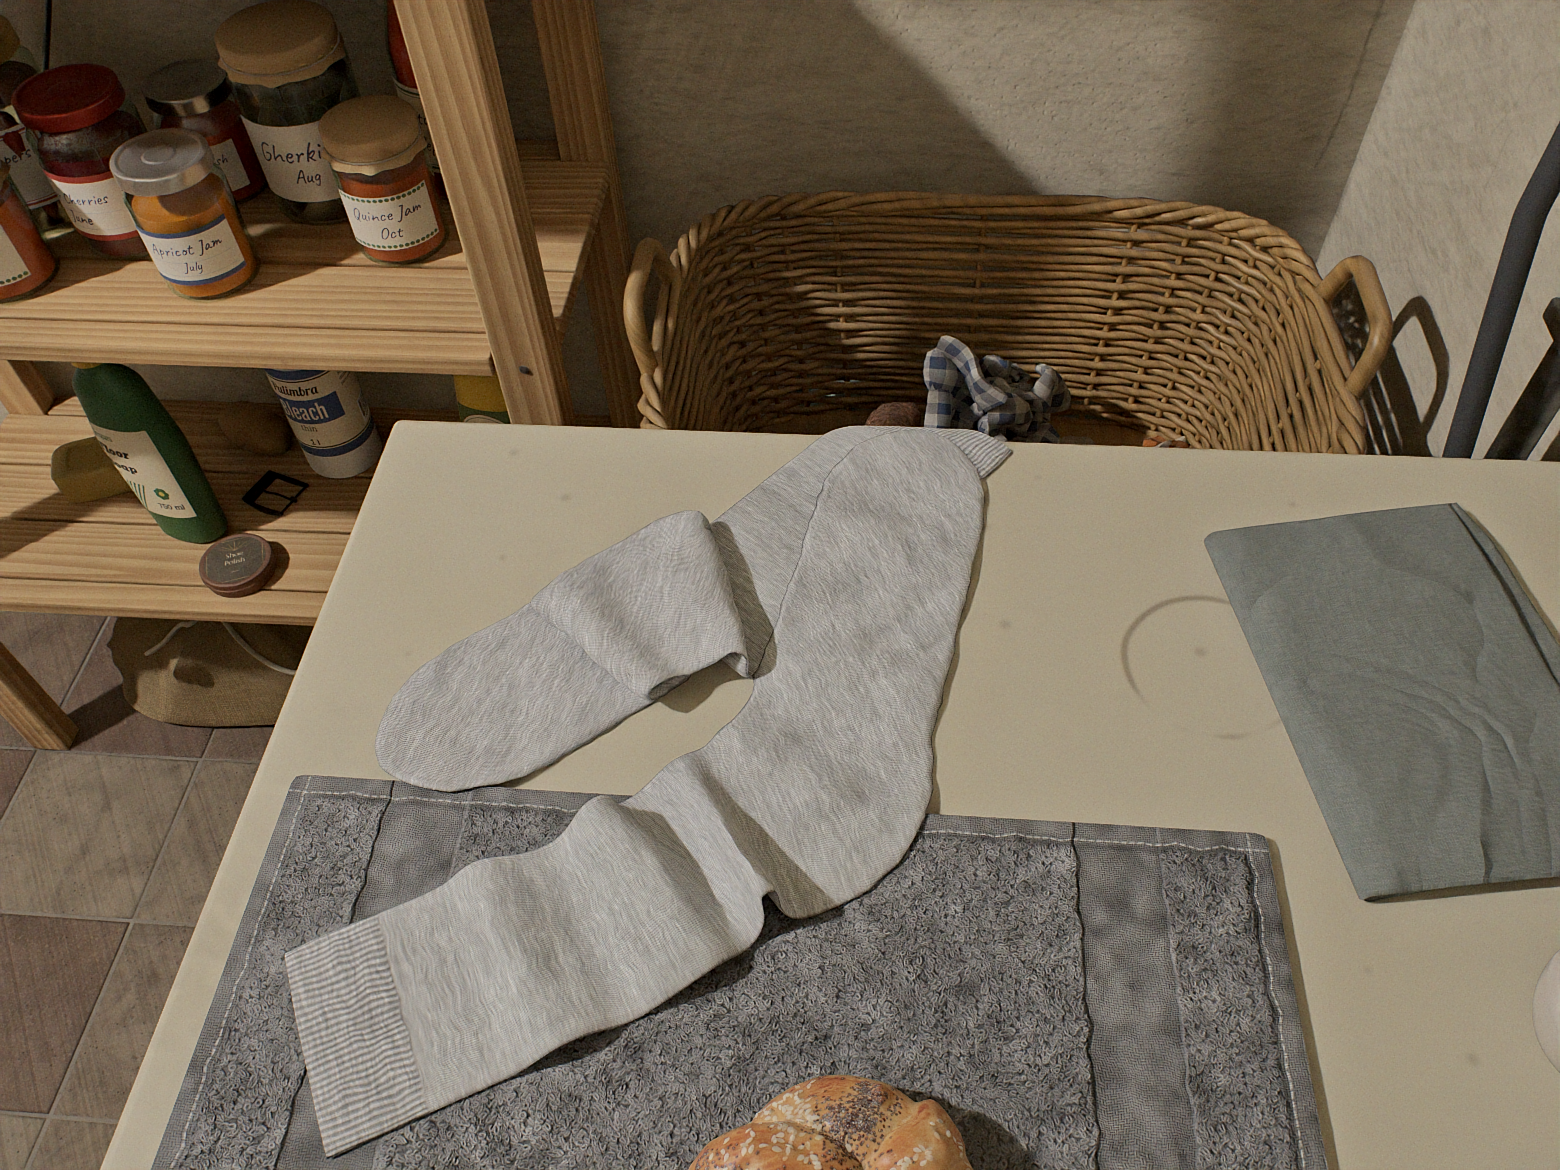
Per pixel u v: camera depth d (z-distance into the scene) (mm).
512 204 814
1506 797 431
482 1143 373
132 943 1319
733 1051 388
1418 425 933
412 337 941
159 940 1320
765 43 1043
